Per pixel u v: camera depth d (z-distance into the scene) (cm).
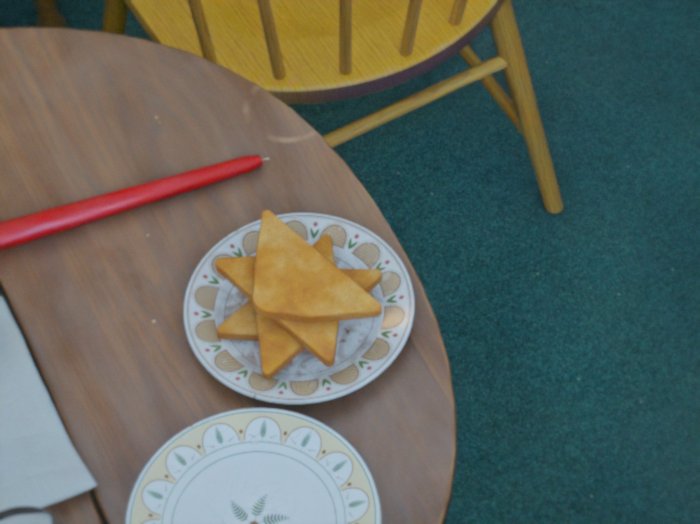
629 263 220.8
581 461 204.1
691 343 213.3
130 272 133.7
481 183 229.3
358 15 191.2
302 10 192.5
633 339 214.0
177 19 190.8
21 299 132.5
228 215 136.7
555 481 202.6
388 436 124.3
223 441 121.2
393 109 200.4
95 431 125.3
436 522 120.1
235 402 126.4
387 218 226.4
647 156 231.1
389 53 186.7
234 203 137.4
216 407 126.2
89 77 145.9
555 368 211.9
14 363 126.0
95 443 124.7
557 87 238.9
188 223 136.3
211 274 131.4
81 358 129.1
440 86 202.2
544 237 223.7
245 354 127.9
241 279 127.2
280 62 182.2
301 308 124.6
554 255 222.0
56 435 123.8
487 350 213.7
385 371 127.6
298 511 118.3
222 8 192.3
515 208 226.7
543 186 221.5
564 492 201.7
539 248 222.7
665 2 247.8
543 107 236.8
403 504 121.0
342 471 119.2
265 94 144.1
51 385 127.8
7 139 142.1
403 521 120.2
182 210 137.1
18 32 149.3
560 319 216.1
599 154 231.6
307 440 120.8
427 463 122.9
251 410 121.9
